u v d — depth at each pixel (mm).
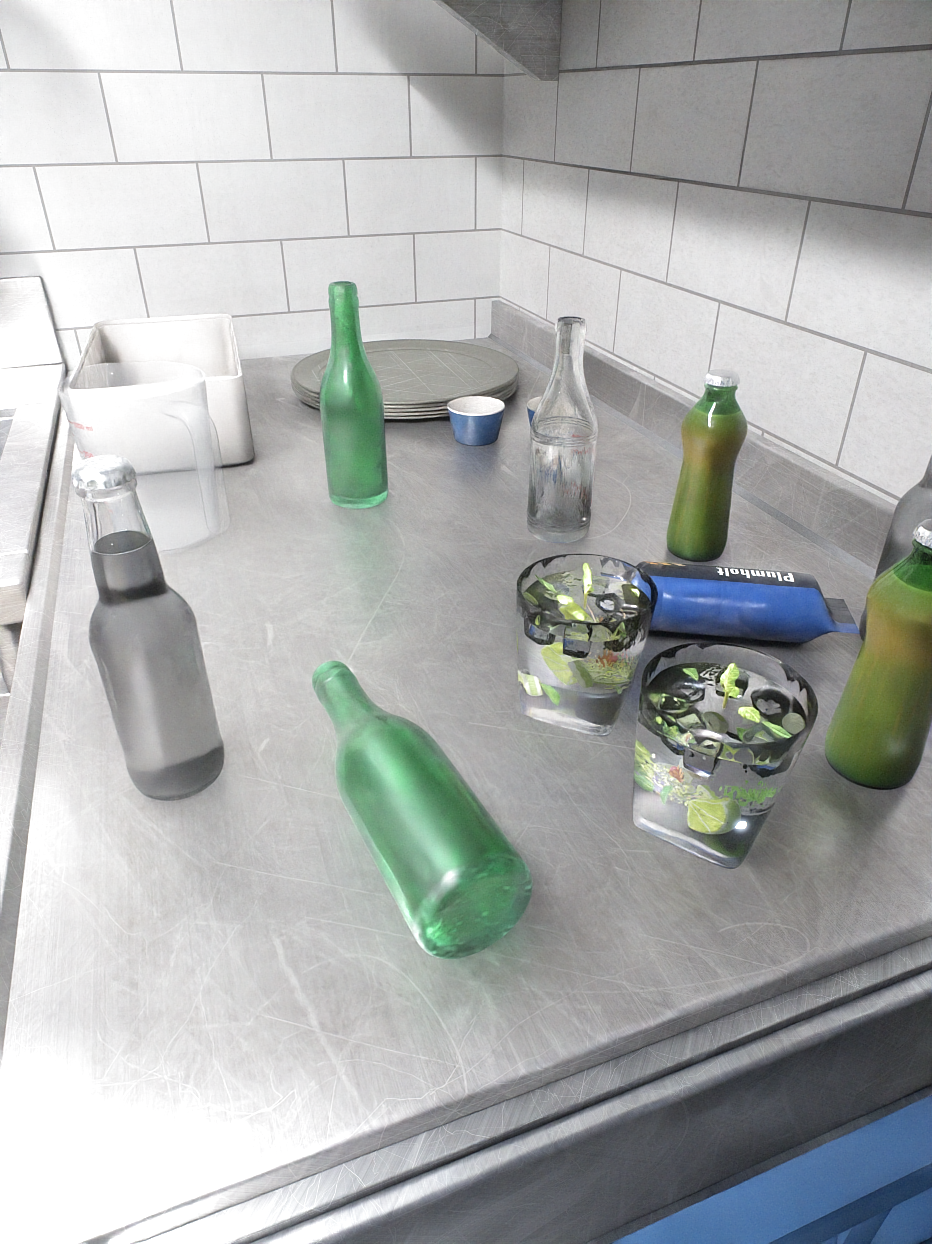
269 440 984
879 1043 404
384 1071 344
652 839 452
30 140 1066
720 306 852
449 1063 347
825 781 491
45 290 1157
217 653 604
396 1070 344
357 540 760
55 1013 366
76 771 498
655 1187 398
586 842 450
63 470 890
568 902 417
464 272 1349
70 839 452
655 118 896
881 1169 222
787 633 594
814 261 721
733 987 377
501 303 1366
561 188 1121
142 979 380
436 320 1373
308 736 526
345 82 1155
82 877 430
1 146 1059
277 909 413
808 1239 220
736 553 738
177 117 1108
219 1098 335
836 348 715
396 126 1205
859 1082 423
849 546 723
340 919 408
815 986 393
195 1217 311
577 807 473
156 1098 335
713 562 724
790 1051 372
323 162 1196
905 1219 278
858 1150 226
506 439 987
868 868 435
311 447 964
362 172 1221
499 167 1284
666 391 952
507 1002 370
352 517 802
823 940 398
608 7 940
